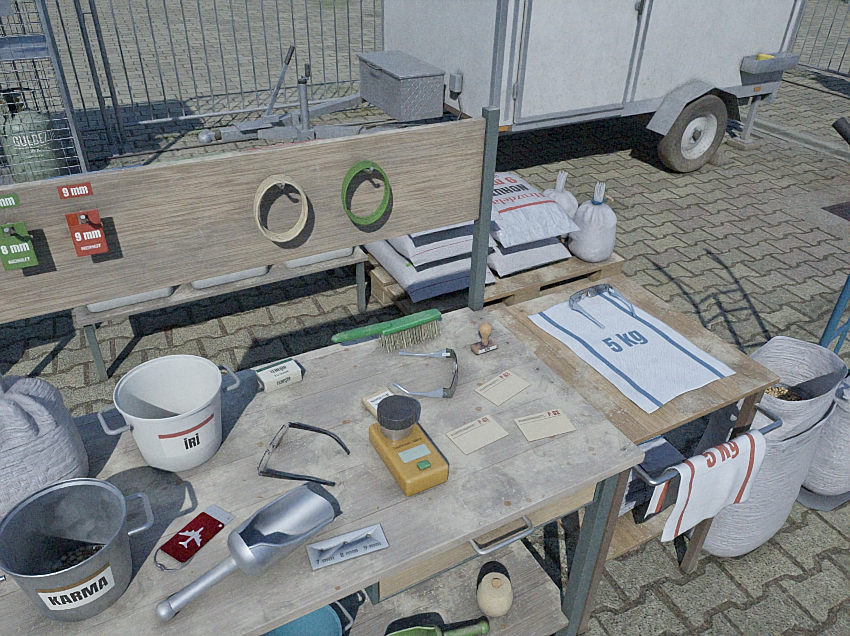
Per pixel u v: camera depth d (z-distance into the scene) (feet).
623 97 14.115
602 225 10.519
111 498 3.423
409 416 4.081
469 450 4.308
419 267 9.719
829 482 7.246
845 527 7.182
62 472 3.744
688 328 5.800
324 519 3.690
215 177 4.033
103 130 17.083
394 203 4.757
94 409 8.385
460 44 13.184
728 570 6.697
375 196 4.651
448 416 4.577
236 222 4.246
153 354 9.360
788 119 19.624
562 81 13.134
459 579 5.700
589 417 4.610
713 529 6.559
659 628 6.150
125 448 4.240
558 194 11.372
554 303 6.077
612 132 18.140
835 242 12.930
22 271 3.768
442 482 4.049
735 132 18.449
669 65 14.409
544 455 4.295
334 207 4.537
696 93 14.554
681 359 5.413
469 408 4.652
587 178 15.309
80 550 3.554
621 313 5.957
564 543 6.904
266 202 4.277
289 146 4.182
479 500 3.971
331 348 5.187
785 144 17.720
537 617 5.429
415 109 13.581
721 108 15.091
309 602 3.387
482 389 4.821
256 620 3.298
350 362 5.047
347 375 4.916
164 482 4.016
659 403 4.941
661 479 4.695
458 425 4.505
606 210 10.610
